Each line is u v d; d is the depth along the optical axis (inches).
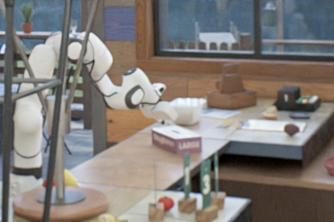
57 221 114.59
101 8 225.34
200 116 186.27
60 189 120.20
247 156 177.01
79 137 369.82
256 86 210.11
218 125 176.41
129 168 142.42
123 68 224.03
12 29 90.70
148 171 140.24
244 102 195.76
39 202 119.09
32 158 141.01
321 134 174.44
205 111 190.84
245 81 211.13
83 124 386.99
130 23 222.57
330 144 187.09
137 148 156.94
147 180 134.73
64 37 104.99
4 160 93.00
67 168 316.61
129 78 149.85
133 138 165.48
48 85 101.46
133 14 222.10
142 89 149.96
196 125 176.82
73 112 394.01
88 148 348.47
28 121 137.66
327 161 165.34
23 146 140.57
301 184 158.38
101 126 227.16
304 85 205.46
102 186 131.77
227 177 163.92
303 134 166.72
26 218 116.34
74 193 122.34
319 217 157.44
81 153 340.02
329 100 203.34
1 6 117.38
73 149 347.30
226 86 196.27
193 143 152.61
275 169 166.29
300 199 158.62
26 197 121.80
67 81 337.04
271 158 175.07
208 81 214.93
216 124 177.47
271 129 170.74
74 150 345.49
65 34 104.98
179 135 153.85
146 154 152.09
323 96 203.84
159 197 125.36
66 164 322.69
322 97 203.94
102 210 117.38
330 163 166.20
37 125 138.25
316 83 204.33
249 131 170.11
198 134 168.01
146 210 119.19
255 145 160.91
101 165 144.81
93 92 227.82
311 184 157.66
